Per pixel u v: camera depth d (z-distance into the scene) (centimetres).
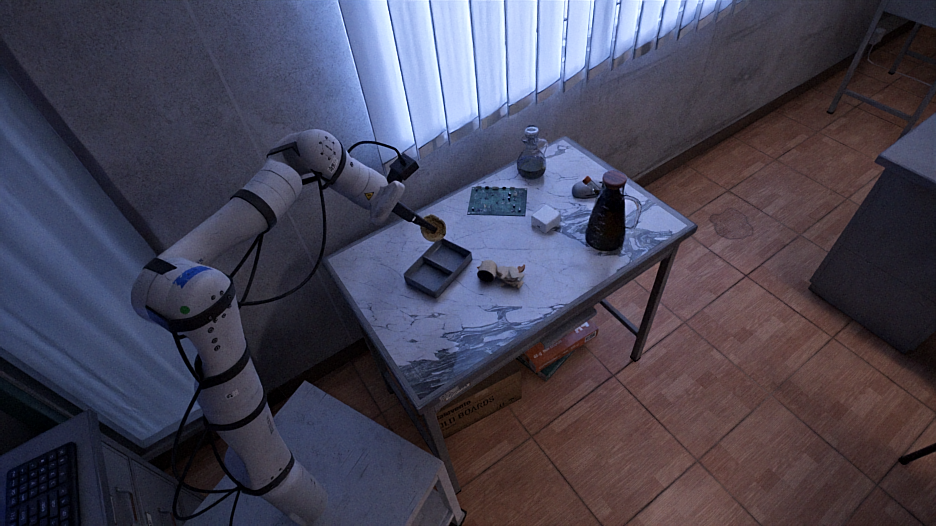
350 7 110.0
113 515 98.9
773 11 226.5
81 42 92.4
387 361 114.9
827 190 244.8
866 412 171.4
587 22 156.8
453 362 113.2
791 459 163.4
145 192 116.4
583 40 159.7
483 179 154.7
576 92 182.7
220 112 115.3
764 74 258.9
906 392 174.7
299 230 149.1
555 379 189.8
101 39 93.9
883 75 308.6
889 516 149.6
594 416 179.0
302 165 81.3
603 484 163.5
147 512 117.0
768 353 189.5
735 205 242.9
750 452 166.1
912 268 165.3
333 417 126.1
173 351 154.7
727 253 223.5
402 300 126.0
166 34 99.7
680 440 170.8
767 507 154.6
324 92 127.2
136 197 115.8
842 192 243.1
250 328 161.5
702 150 269.0
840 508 152.4
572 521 156.9
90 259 122.6
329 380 197.0
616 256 130.0
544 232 137.4
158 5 96.0
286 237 147.9
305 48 117.6
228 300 64.9
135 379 152.6
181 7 98.4
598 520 156.4
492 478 167.6
